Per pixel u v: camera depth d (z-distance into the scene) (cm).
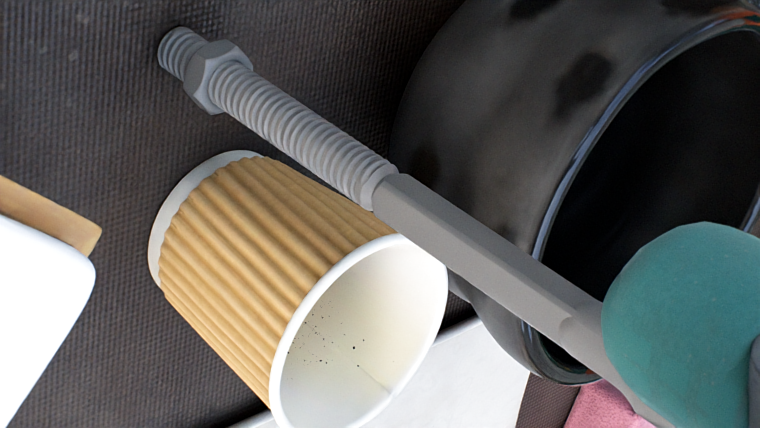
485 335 56.0
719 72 47.6
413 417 55.5
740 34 45.2
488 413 59.4
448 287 46.1
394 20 45.2
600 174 51.2
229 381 47.9
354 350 43.4
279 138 36.4
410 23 45.8
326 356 43.4
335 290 44.3
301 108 36.6
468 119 42.2
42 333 34.1
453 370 55.8
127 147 40.1
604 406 64.2
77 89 38.0
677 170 49.9
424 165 43.3
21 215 33.6
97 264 41.4
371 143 47.2
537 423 64.0
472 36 42.8
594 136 39.6
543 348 43.2
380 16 44.7
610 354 16.0
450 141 42.5
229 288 39.7
